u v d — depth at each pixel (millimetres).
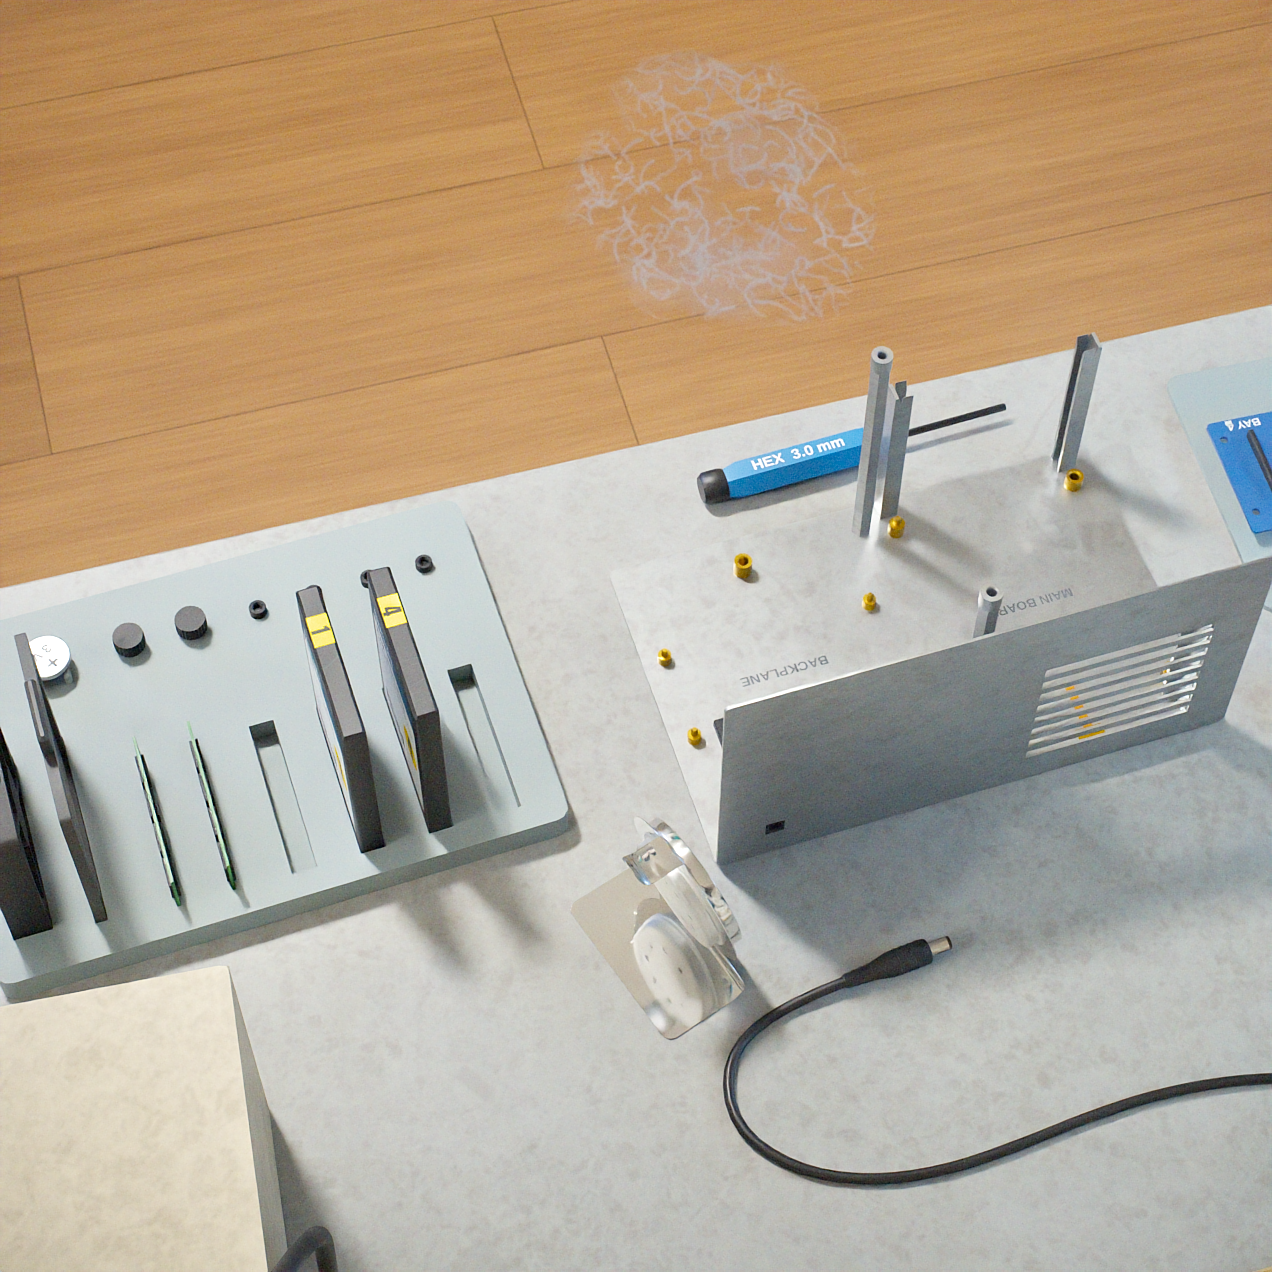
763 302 2260
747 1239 1003
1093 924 1081
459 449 2165
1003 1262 1001
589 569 1170
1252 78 2426
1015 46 2440
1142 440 1220
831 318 2254
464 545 1159
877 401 1100
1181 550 1186
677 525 1185
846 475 1203
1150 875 1095
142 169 2323
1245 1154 1028
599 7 2451
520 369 2213
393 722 1109
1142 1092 1041
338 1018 1048
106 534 2107
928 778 1087
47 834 1074
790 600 1161
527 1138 1023
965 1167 1018
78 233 2280
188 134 2347
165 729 1103
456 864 1085
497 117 2370
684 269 2279
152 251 2271
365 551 1155
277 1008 1050
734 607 1158
